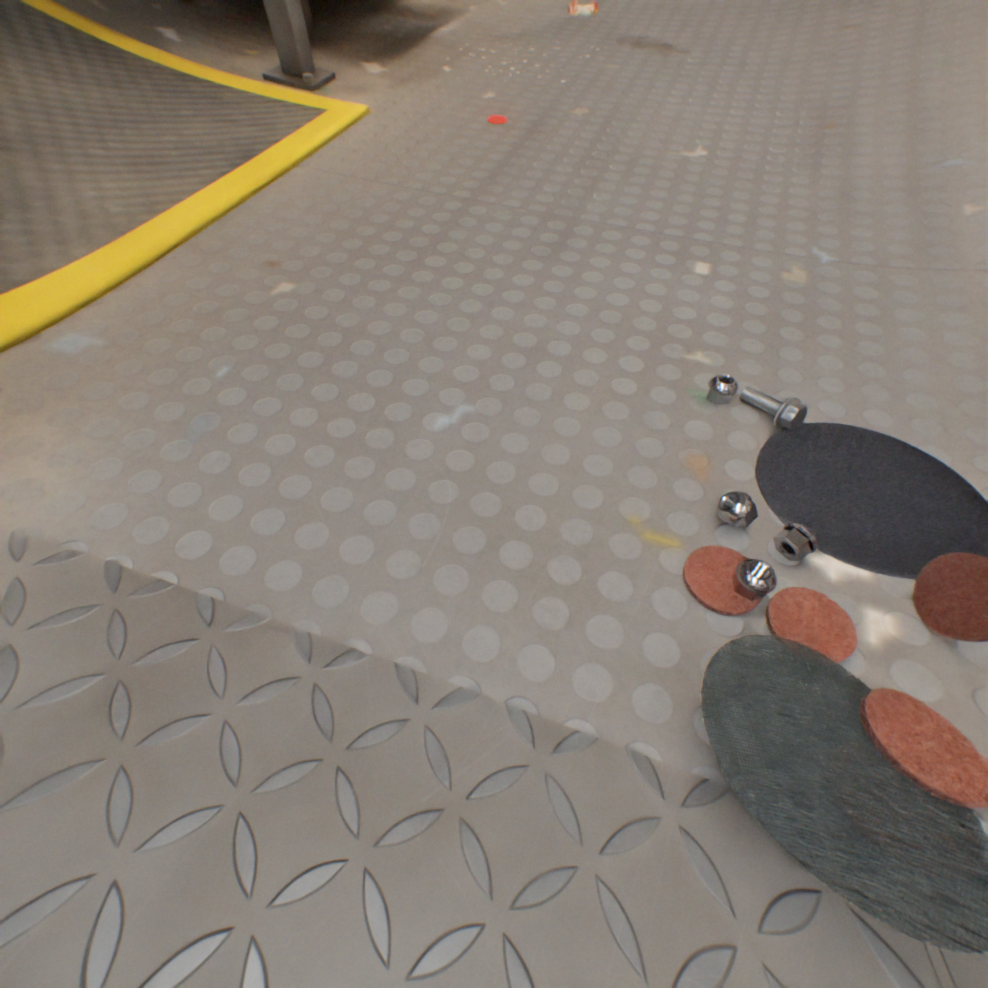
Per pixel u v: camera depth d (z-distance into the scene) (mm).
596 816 284
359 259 630
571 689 324
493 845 275
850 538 397
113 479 417
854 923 266
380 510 404
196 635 341
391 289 592
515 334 547
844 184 770
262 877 266
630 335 550
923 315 576
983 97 886
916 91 934
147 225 642
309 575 369
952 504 420
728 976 252
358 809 283
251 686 322
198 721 309
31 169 693
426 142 853
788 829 257
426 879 266
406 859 271
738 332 556
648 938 256
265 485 417
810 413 482
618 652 339
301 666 329
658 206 732
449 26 1240
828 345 545
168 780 291
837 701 313
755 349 539
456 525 397
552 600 361
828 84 994
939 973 262
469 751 302
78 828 280
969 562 340
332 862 269
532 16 1300
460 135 874
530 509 408
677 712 318
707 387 501
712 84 1030
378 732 307
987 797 292
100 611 350
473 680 326
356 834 277
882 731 300
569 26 1258
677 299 592
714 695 295
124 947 256
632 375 510
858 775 285
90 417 458
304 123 857
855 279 622
